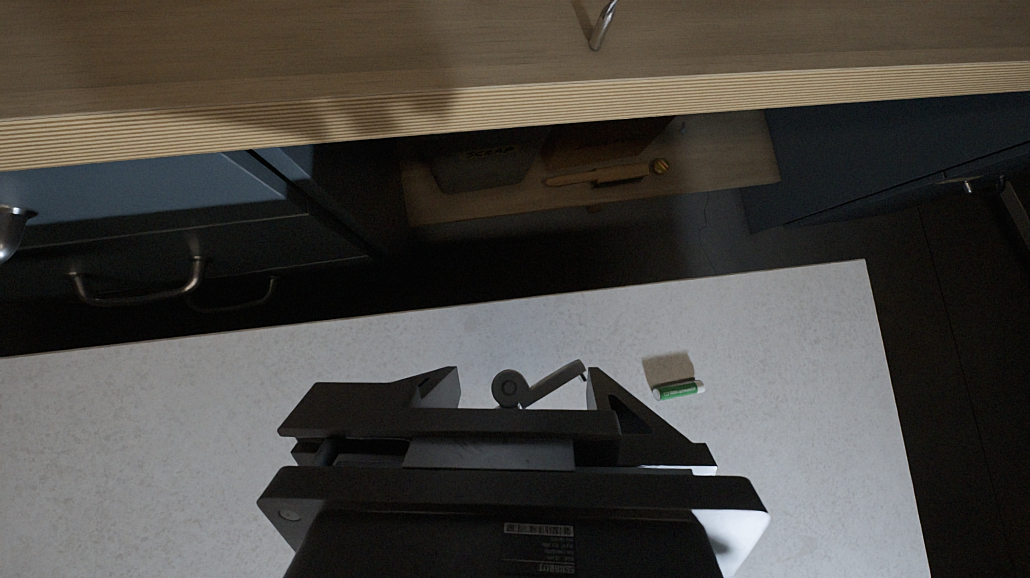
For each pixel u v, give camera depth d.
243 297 0.643
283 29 0.149
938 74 0.222
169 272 0.419
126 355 0.221
